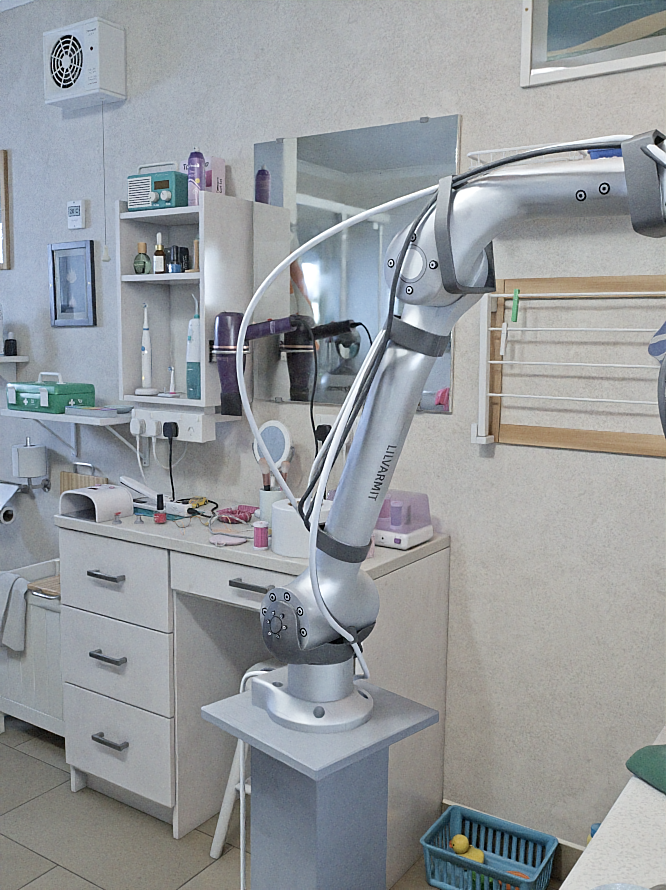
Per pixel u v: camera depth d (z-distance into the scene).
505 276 1.978
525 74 1.886
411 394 0.739
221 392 2.250
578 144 0.590
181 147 2.486
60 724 2.560
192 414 2.321
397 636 1.934
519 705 2.069
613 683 1.934
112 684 2.243
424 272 0.681
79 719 2.335
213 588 2.005
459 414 2.079
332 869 0.820
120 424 2.750
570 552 1.959
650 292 1.745
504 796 2.117
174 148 2.502
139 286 2.457
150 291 2.494
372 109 2.126
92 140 2.688
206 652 2.223
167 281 2.385
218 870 2.070
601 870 0.630
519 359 1.980
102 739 2.243
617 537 1.895
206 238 2.218
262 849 0.862
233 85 2.359
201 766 2.244
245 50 2.324
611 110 1.810
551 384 1.943
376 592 0.860
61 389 2.578
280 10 2.248
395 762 1.977
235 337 2.195
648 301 1.808
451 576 2.137
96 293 2.749
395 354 0.734
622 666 1.919
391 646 1.915
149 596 2.130
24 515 3.078
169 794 2.163
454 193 0.672
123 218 2.369
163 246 2.352
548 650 2.013
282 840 0.838
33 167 2.857
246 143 2.354
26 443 2.902
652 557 1.857
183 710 2.167
